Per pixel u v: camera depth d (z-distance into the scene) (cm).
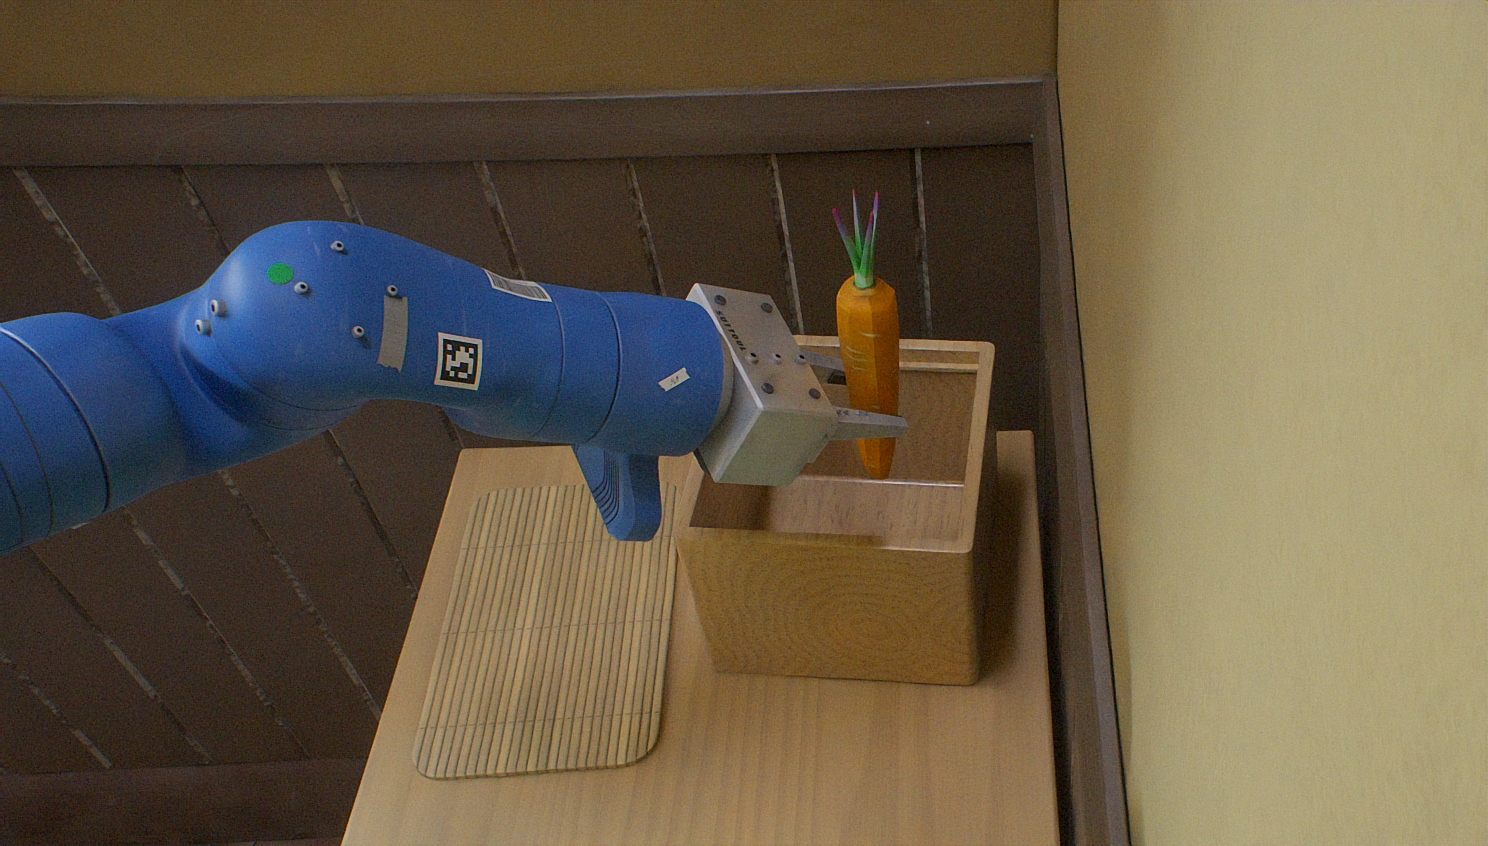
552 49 93.4
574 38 92.7
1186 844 42.1
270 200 101.3
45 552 130.0
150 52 94.3
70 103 96.2
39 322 51.3
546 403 62.4
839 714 89.6
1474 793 16.9
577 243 103.7
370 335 55.3
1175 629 42.6
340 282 54.7
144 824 164.6
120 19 92.7
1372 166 20.2
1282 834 28.0
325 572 132.1
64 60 94.9
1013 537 98.0
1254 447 29.3
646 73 94.5
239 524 127.1
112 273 106.3
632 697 90.7
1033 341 110.6
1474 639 16.6
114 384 50.9
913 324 109.2
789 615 86.5
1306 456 24.6
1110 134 58.4
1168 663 44.5
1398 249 19.1
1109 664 64.5
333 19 92.2
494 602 96.2
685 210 101.4
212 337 55.5
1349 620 22.1
